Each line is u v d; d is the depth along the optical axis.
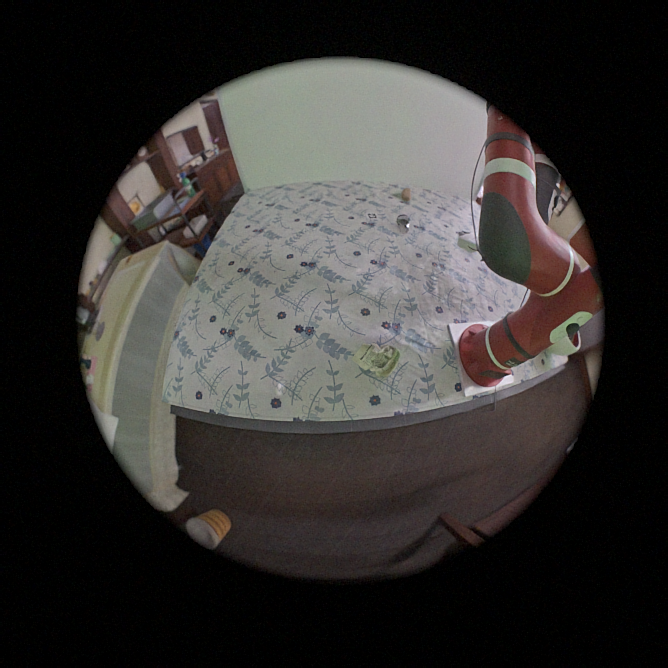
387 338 0.493
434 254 0.657
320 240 0.672
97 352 0.484
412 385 0.435
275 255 0.635
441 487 0.847
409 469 0.935
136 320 0.678
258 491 0.838
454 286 0.585
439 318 0.524
